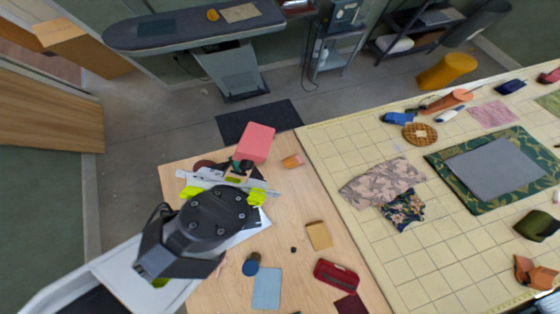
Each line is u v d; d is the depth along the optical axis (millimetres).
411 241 605
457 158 691
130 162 1574
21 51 2084
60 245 1129
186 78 1765
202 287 567
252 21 1011
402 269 573
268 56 1797
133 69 1972
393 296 546
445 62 1563
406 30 1524
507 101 833
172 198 671
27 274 957
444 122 786
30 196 1102
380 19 1688
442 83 1753
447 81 1717
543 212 613
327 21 1224
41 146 1179
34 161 1196
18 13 1514
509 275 569
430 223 627
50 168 1260
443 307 537
